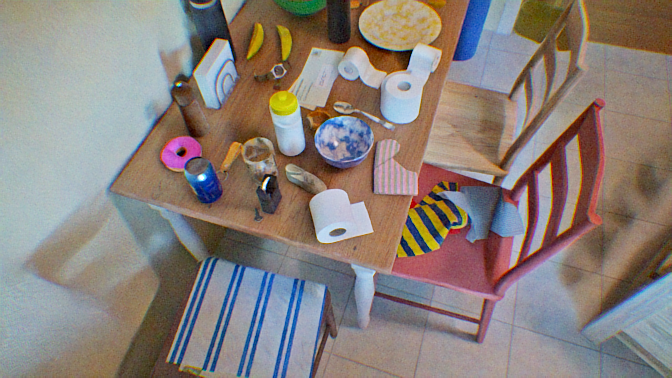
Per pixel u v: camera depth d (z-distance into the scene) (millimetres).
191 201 1108
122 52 1088
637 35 2526
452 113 1644
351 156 1163
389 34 1434
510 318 1667
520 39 2539
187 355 1190
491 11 2497
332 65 1366
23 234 949
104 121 1088
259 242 1874
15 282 960
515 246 1828
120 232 1250
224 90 1292
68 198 1041
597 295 1706
